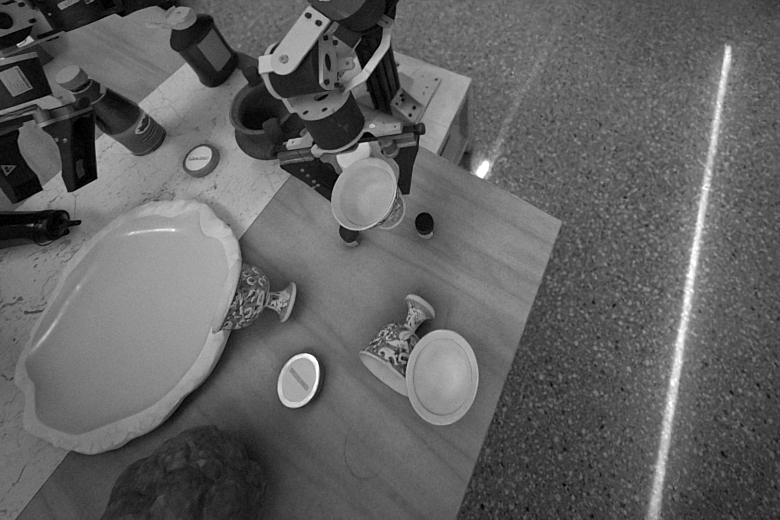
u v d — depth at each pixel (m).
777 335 1.224
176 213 0.657
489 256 0.627
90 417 0.511
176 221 0.656
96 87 0.641
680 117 1.686
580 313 1.273
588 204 1.479
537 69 1.858
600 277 1.333
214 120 0.789
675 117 1.687
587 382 1.169
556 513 1.015
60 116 0.454
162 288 0.602
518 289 0.598
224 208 0.683
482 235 0.646
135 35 0.935
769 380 1.160
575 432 1.105
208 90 0.833
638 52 1.902
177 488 0.392
